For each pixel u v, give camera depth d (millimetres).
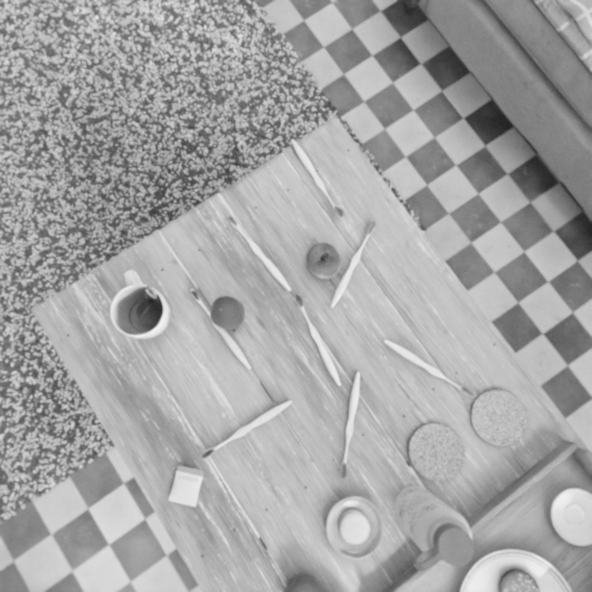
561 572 915
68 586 1280
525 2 1120
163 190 1444
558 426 964
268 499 937
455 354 984
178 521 929
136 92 1491
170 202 1437
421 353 983
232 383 970
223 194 1032
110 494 1315
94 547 1295
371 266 1011
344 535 910
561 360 1384
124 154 1458
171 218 1429
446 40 1536
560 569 916
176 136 1469
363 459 950
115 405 962
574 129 1197
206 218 1024
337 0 1554
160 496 936
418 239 1021
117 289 998
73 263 1408
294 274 1006
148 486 938
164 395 965
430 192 1459
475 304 1000
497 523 927
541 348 1389
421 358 982
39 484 1315
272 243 1016
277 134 1478
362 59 1524
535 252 1433
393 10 1550
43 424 1335
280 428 957
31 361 1362
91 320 987
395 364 980
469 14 1265
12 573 1284
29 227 1419
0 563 1287
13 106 1476
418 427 961
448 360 982
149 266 1006
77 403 1343
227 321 923
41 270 1401
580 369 1381
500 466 951
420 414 965
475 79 1517
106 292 996
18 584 1280
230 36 1522
